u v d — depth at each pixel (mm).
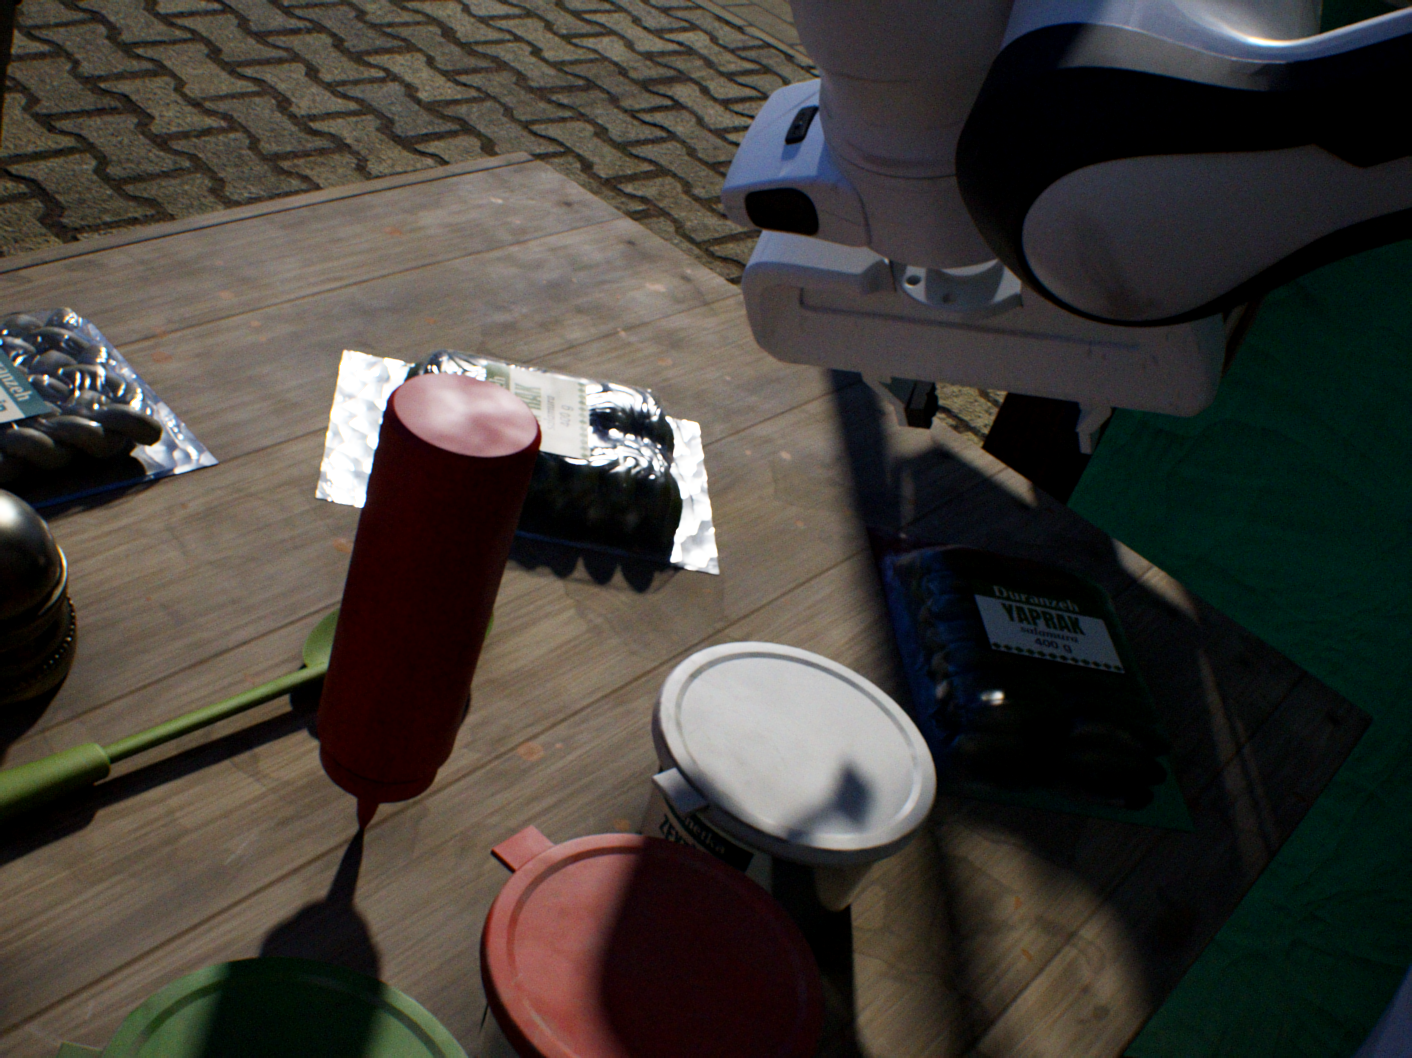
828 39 522
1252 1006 1371
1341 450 1166
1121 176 420
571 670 785
